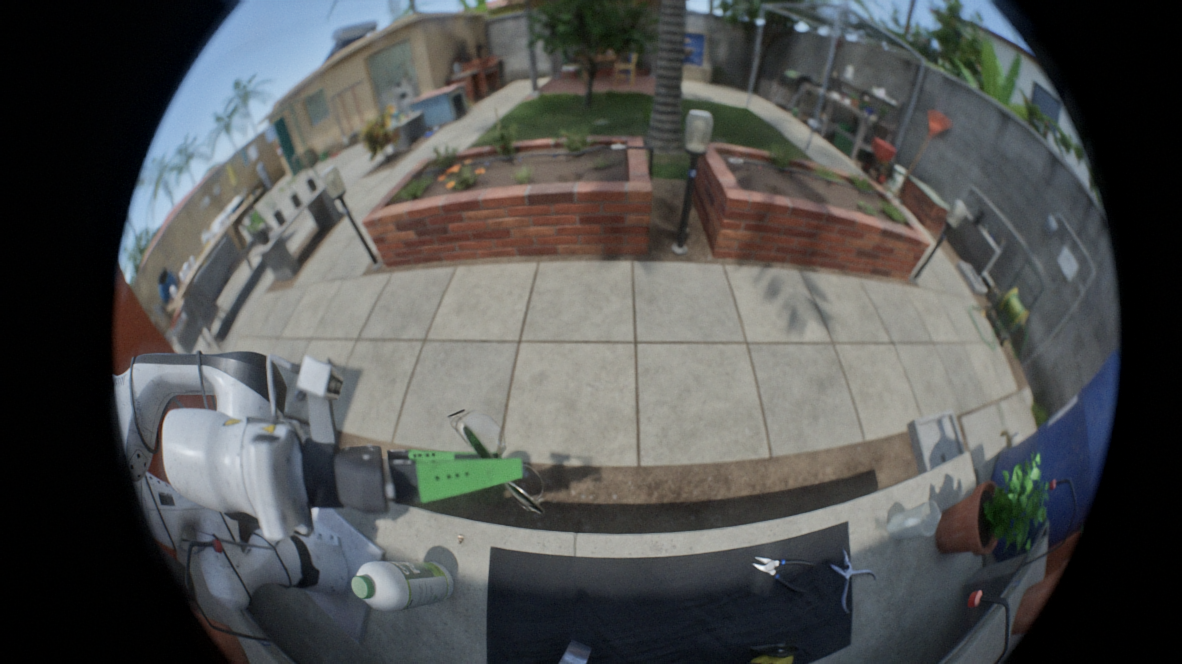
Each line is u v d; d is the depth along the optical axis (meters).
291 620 0.219
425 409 1.209
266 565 0.171
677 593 0.437
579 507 1.013
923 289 1.745
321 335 1.445
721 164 1.727
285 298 1.682
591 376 1.324
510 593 0.429
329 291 1.687
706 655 0.352
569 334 1.452
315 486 0.140
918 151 2.473
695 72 6.184
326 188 2.057
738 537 0.495
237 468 0.085
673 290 1.620
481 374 1.321
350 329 1.472
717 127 3.501
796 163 1.934
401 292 1.639
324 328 1.479
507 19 5.105
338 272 1.810
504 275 1.694
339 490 0.147
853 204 1.680
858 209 1.644
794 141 3.546
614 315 1.519
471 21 4.474
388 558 0.431
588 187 1.482
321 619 0.273
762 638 0.359
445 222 1.557
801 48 4.329
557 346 1.412
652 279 1.667
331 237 2.161
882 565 0.398
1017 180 0.884
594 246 1.747
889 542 0.428
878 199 1.828
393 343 1.415
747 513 0.981
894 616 0.303
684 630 0.390
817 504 0.970
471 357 1.373
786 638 0.349
